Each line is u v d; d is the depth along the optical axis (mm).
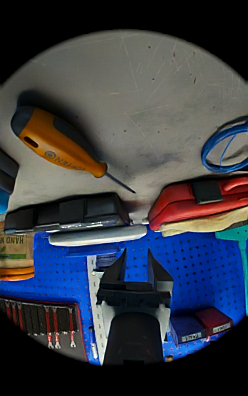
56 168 158
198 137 136
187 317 461
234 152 167
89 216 241
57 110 89
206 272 553
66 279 596
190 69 69
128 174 197
